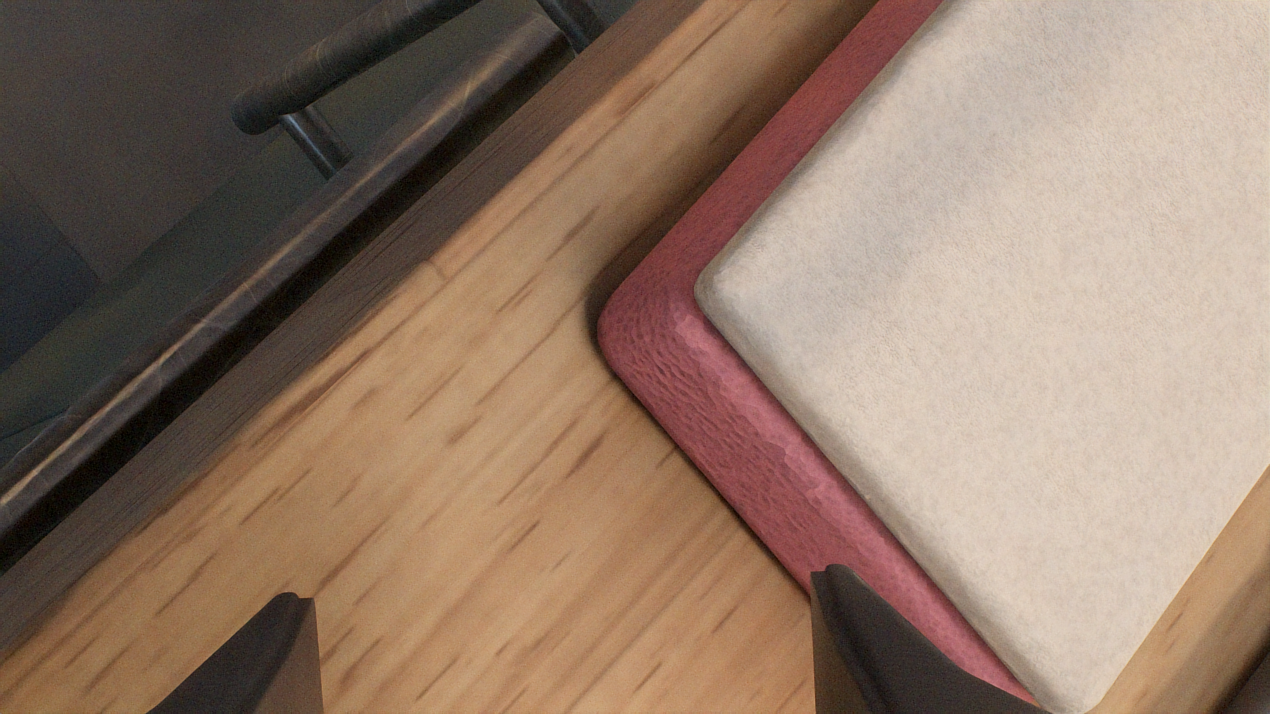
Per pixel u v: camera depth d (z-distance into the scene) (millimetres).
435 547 286
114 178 1259
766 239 274
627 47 326
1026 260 289
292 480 279
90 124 1258
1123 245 296
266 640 186
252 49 1304
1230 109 307
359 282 310
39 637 264
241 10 1304
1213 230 303
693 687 298
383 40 643
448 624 285
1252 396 301
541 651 290
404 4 629
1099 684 285
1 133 1237
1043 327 289
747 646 303
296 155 1001
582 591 294
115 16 1273
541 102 336
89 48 1264
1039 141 293
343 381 284
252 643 185
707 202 297
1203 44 306
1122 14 301
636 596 297
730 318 273
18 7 1250
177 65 1284
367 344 286
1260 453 301
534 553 292
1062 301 291
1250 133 308
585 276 300
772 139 300
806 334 274
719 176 303
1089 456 289
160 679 269
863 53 302
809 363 274
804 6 320
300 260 373
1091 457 289
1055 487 286
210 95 1289
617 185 304
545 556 292
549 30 399
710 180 310
